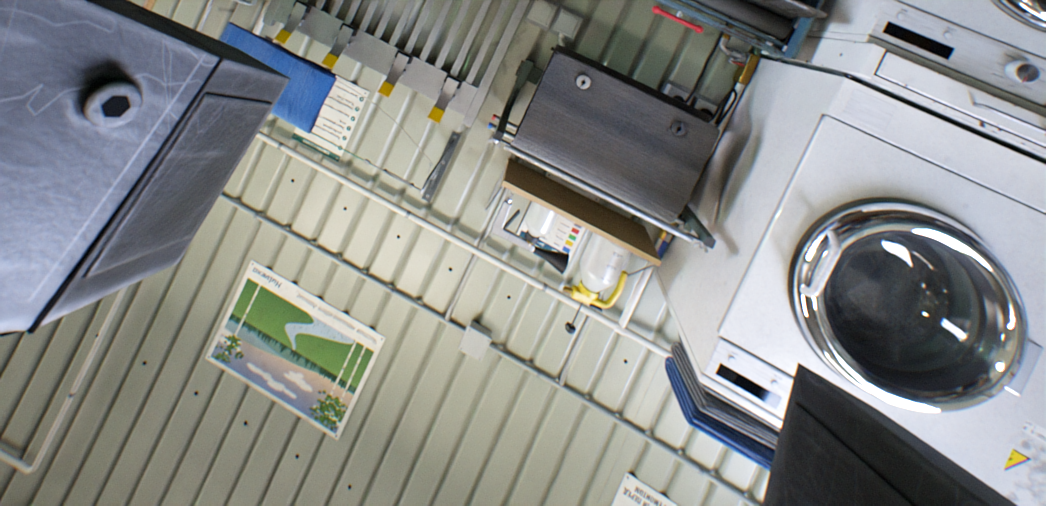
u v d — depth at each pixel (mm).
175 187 53
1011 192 1213
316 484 1948
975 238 1184
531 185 1702
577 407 1839
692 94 1663
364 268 1948
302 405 1955
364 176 1943
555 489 1845
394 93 1934
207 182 59
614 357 1827
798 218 1261
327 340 1947
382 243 1935
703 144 1468
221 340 1997
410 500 1905
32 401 2086
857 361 1208
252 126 63
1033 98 1205
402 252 1924
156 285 2037
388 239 1929
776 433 1341
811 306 1213
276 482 1966
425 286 1922
